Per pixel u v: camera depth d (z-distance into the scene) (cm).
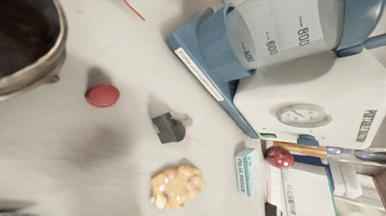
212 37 14.9
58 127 8.1
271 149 38.0
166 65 15.5
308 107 14.7
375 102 11.9
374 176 108.3
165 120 11.6
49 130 7.8
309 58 17.7
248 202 26.7
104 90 8.5
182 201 13.3
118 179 10.1
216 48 15.1
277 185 46.3
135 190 10.9
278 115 17.8
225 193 20.9
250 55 14.6
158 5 16.1
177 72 16.8
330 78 13.6
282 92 16.1
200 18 18.0
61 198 7.7
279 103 16.8
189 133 16.7
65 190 7.9
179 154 15.0
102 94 8.4
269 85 18.3
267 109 18.8
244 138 30.3
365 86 11.4
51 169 7.6
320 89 13.5
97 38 10.4
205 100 20.6
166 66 15.5
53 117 8.0
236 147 26.4
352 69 13.0
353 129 15.9
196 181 15.1
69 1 9.4
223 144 22.7
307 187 48.7
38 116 7.5
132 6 13.3
